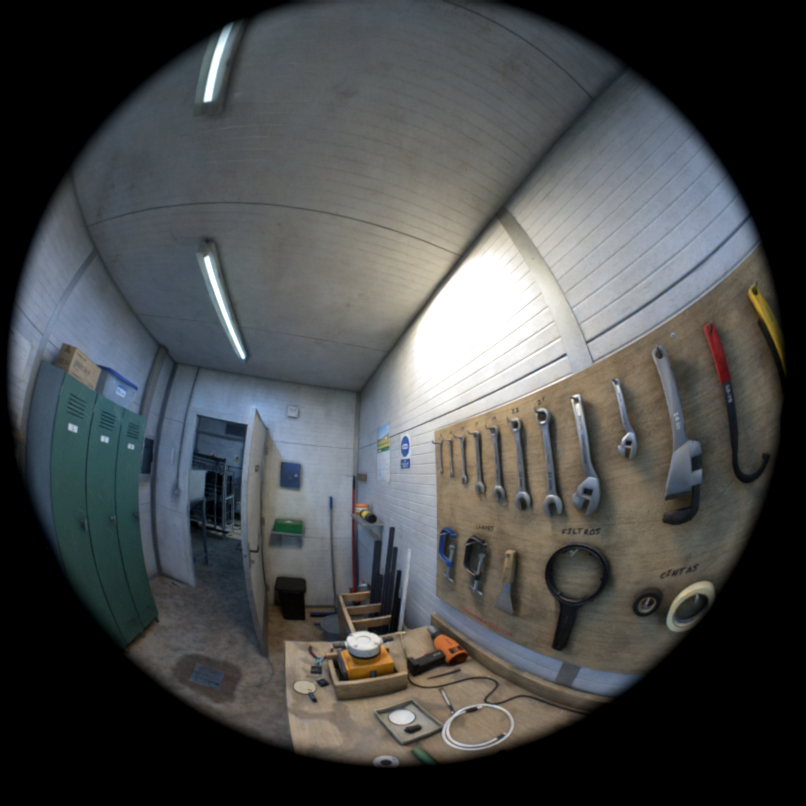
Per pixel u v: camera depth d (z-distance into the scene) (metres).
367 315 1.371
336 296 1.203
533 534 0.396
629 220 0.233
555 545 0.329
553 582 0.279
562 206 0.416
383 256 0.961
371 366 2.032
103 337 0.626
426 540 0.853
